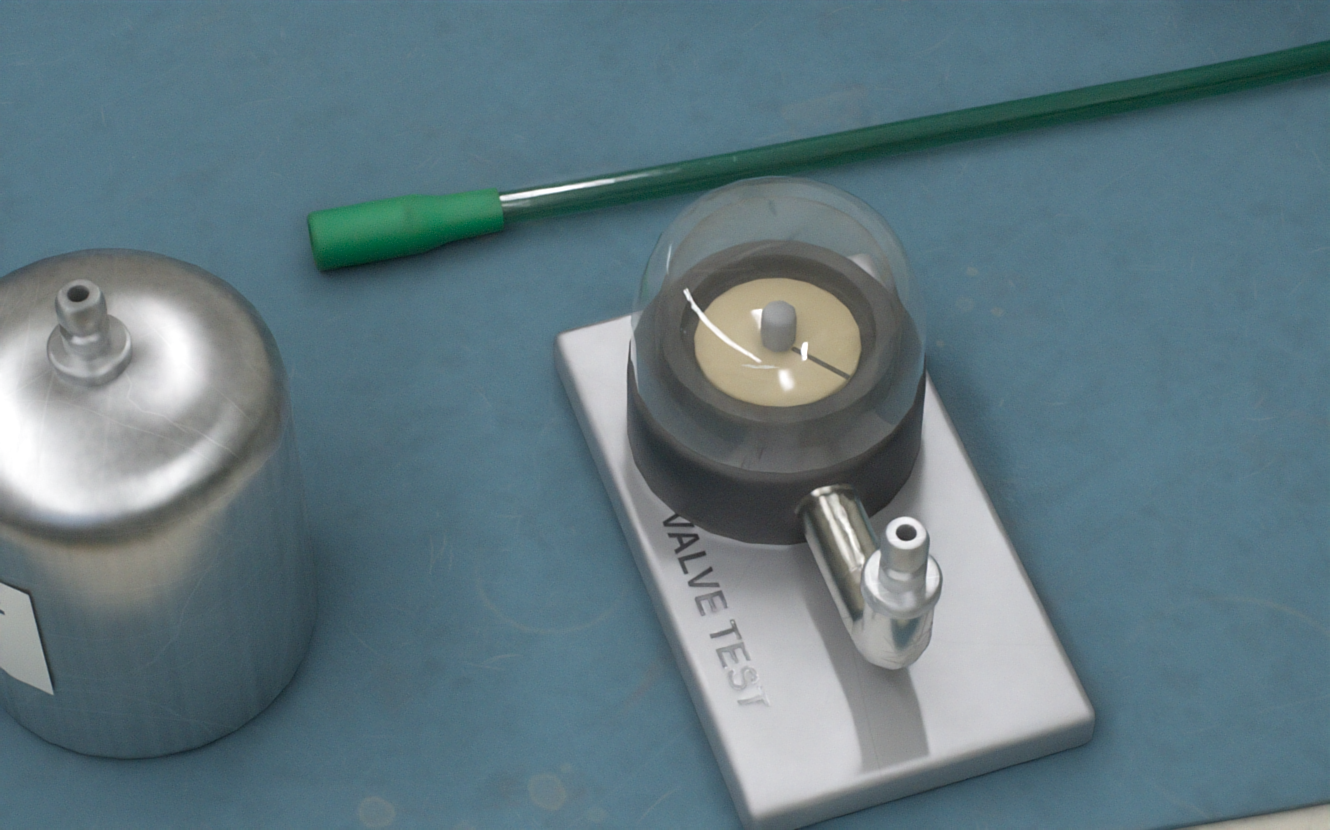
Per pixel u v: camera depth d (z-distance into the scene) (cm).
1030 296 66.1
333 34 70.5
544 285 66.3
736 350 60.9
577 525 62.8
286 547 58.0
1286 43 70.2
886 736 58.8
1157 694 60.5
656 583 60.9
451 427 64.2
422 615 61.6
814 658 59.8
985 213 67.4
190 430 55.0
